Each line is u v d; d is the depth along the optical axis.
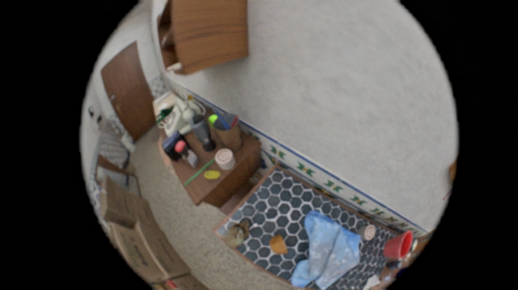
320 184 0.318
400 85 0.071
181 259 0.489
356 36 0.078
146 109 1.553
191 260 0.533
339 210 0.270
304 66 0.158
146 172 1.128
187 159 0.271
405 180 0.114
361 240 0.185
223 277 0.477
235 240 0.191
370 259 0.117
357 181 0.219
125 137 1.106
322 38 0.110
